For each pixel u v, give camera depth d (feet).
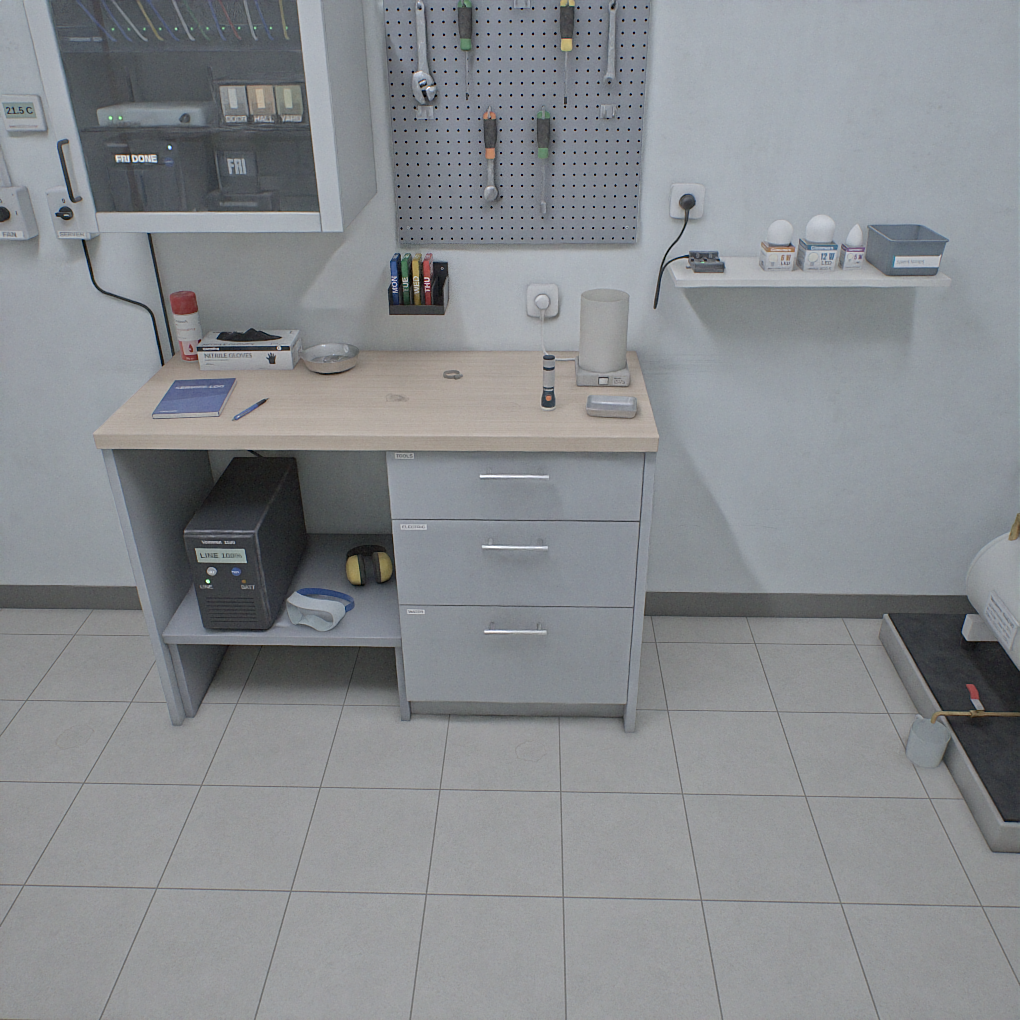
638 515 6.773
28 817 7.100
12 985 5.883
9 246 7.674
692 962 5.981
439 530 6.894
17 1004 5.771
